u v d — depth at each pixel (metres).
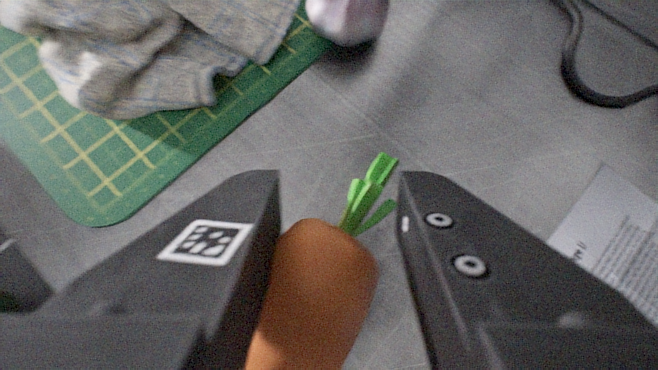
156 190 0.221
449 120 0.252
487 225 0.089
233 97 0.246
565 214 0.233
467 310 0.063
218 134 0.236
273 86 0.251
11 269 0.204
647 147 0.253
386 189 0.232
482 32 0.280
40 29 0.221
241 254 0.079
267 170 0.122
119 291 0.069
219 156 0.234
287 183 0.230
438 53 0.271
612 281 0.219
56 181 0.220
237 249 0.080
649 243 0.228
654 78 0.273
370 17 0.234
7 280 0.202
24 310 0.197
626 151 0.251
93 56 0.213
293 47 0.262
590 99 0.260
